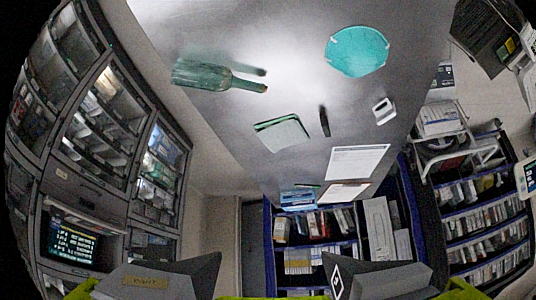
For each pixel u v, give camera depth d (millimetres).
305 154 756
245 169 842
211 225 3576
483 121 1866
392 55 380
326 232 2228
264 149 713
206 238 3490
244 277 3268
